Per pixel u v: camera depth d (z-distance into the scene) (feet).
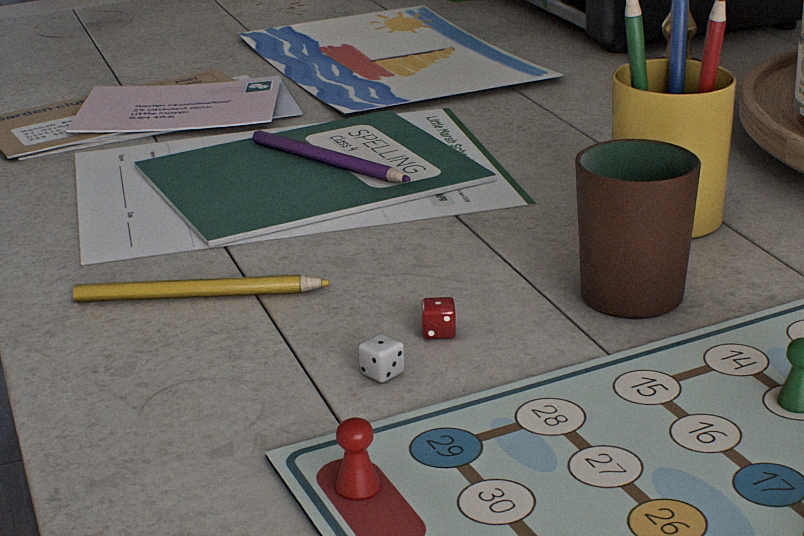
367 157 3.051
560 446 1.946
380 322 2.350
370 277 2.519
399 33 4.075
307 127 3.260
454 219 2.757
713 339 2.224
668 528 1.752
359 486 1.836
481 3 4.421
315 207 2.790
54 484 1.917
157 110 3.430
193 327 2.358
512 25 4.148
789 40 3.927
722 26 2.457
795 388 1.994
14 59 4.042
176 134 3.317
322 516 1.809
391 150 3.088
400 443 1.970
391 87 3.562
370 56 3.870
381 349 2.137
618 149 2.381
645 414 2.017
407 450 1.952
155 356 2.264
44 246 2.710
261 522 1.820
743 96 3.025
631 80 2.566
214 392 2.147
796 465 1.871
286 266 2.578
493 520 1.787
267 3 4.538
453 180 2.901
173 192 2.900
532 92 3.516
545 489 1.848
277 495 1.878
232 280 2.453
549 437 1.970
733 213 2.735
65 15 4.531
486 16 4.261
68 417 2.089
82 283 2.541
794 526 1.740
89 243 2.709
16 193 2.992
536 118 3.324
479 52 3.866
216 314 2.401
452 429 2.000
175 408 2.105
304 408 2.093
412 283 2.489
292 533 1.794
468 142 3.172
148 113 3.410
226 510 1.848
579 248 2.361
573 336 2.277
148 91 3.583
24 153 3.195
